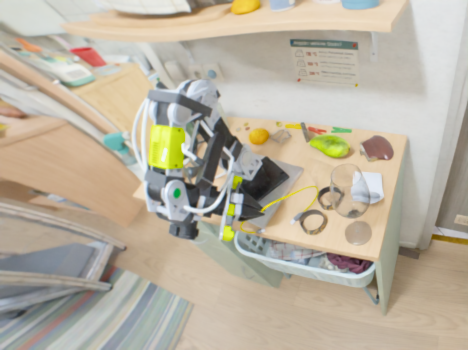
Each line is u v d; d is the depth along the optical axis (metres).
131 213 1.564
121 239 1.475
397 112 0.846
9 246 1.412
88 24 0.500
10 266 1.104
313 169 0.790
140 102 1.485
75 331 1.124
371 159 0.805
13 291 1.082
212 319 1.250
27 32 2.105
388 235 0.818
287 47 0.704
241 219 0.559
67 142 1.171
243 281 1.410
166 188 0.386
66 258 1.138
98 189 1.324
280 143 0.854
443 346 1.266
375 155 0.809
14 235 1.460
